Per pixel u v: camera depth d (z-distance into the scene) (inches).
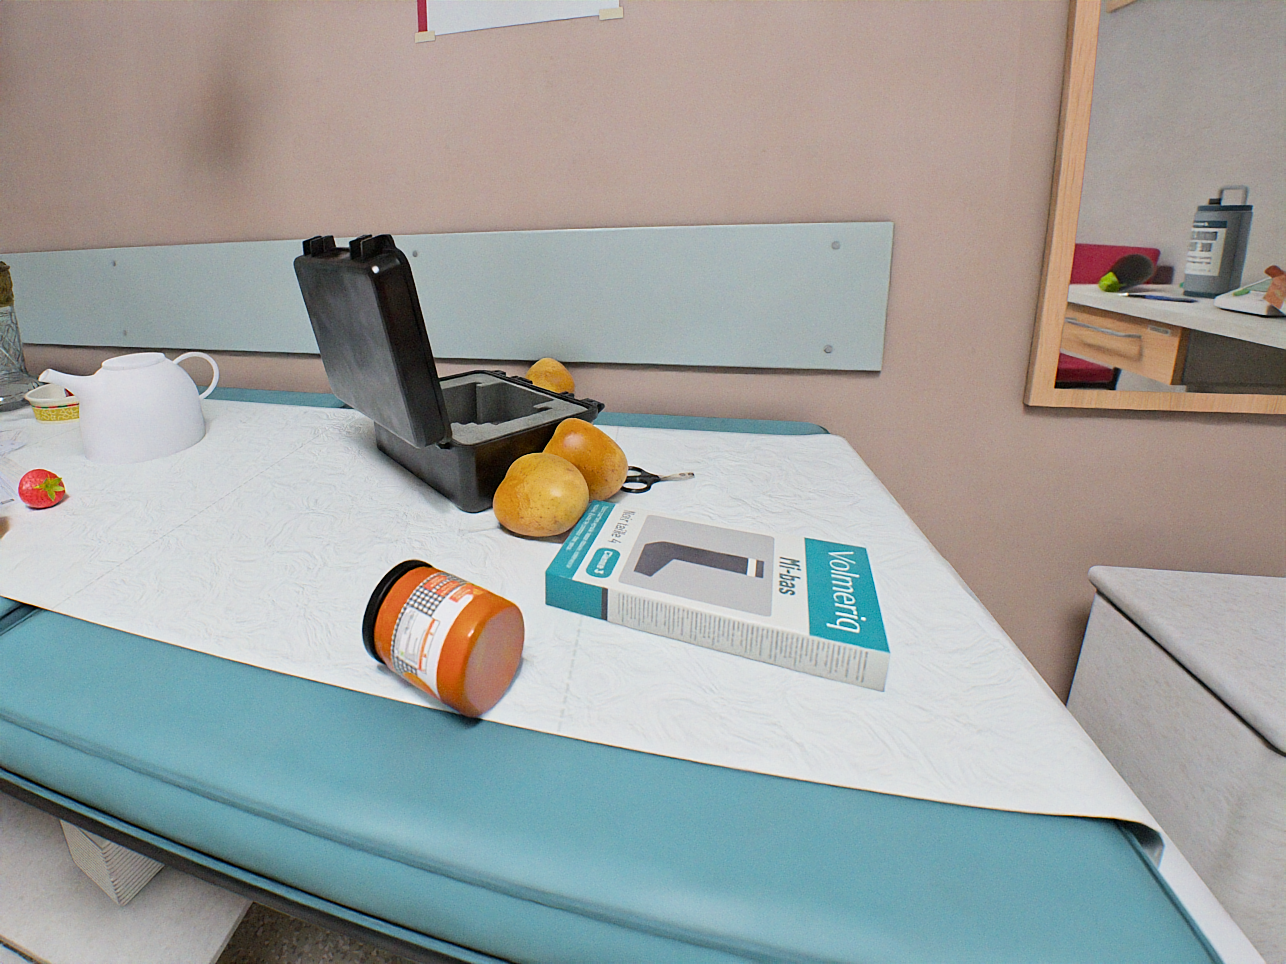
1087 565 28.52
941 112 26.76
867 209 28.55
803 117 28.58
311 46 35.49
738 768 10.86
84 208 43.53
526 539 19.58
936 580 15.78
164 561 18.81
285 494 23.58
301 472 25.70
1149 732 21.87
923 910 8.14
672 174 30.97
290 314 39.24
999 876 8.47
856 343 29.50
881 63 27.10
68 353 47.15
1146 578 24.66
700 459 25.37
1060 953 7.37
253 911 30.59
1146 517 27.28
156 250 41.60
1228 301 24.13
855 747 11.02
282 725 12.34
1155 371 25.54
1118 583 24.58
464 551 19.00
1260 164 22.83
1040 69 25.20
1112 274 25.37
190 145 39.52
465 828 10.01
